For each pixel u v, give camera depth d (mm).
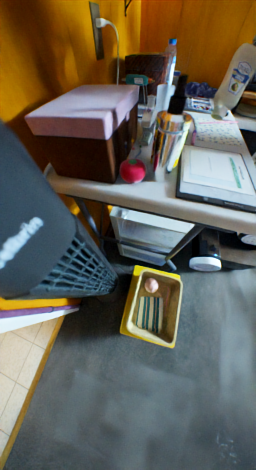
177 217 279
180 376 630
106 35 379
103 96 228
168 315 560
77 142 212
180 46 614
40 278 124
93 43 340
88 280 259
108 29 378
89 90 257
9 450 483
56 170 287
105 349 698
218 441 494
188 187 266
